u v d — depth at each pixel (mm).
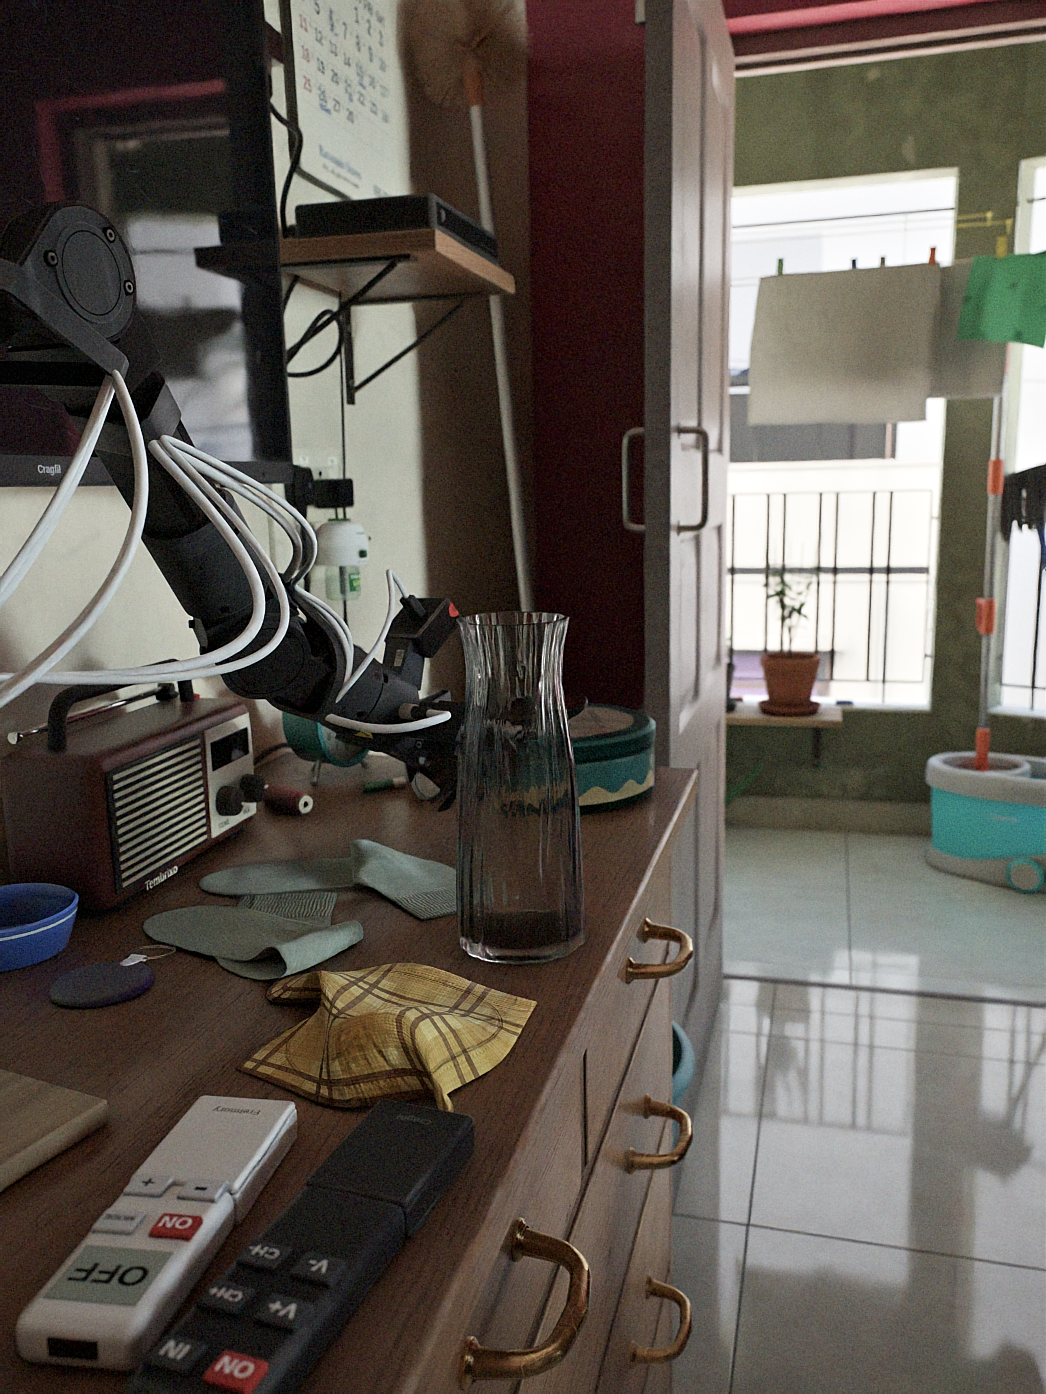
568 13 2133
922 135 3154
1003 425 2994
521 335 2187
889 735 3473
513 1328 591
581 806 983
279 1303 379
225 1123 490
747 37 2138
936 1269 1606
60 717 779
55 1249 441
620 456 2258
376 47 1447
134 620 999
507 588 2141
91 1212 462
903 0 2009
